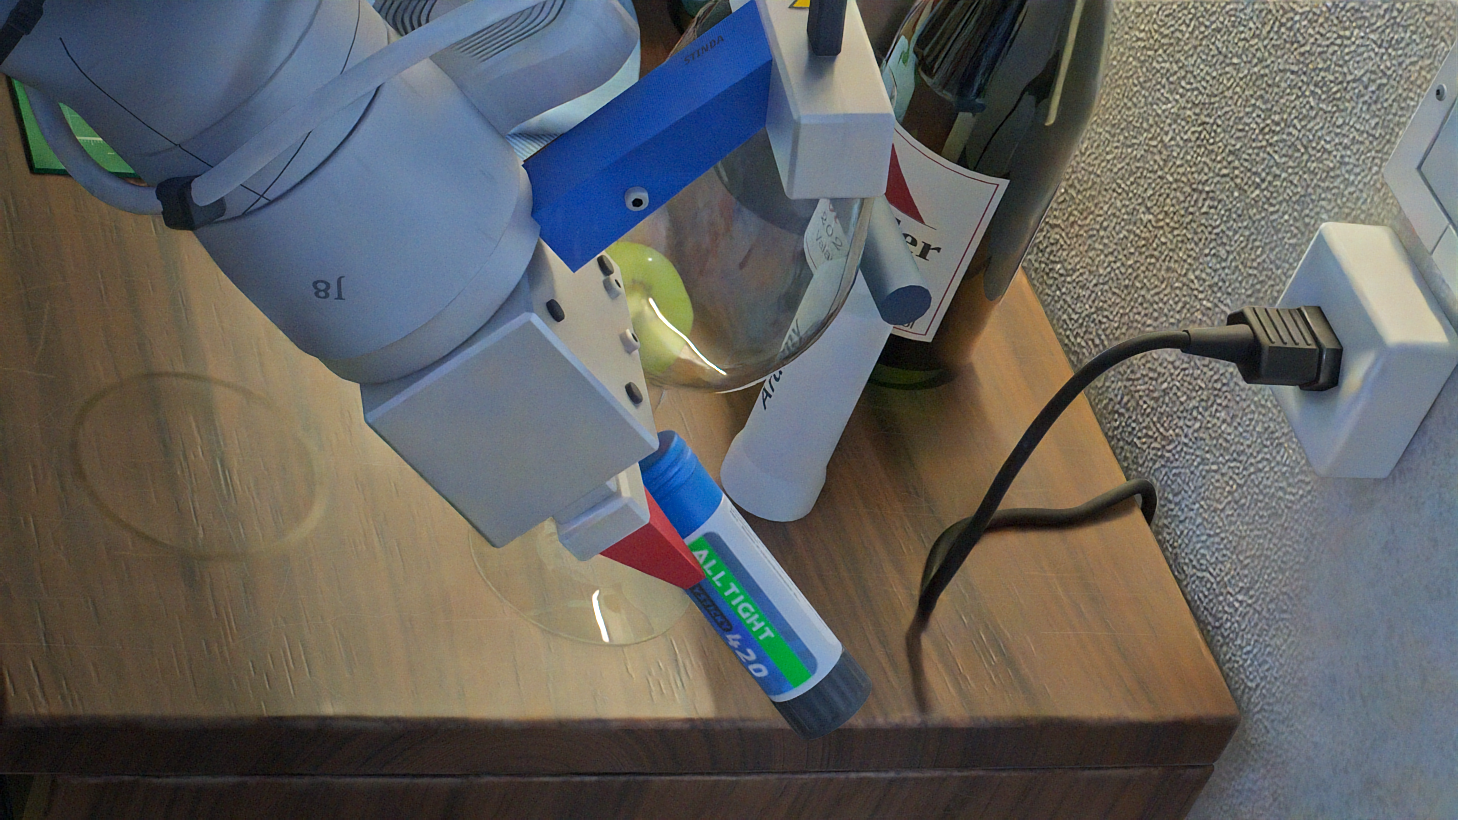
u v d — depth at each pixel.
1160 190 1.395
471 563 1.187
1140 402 1.398
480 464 0.884
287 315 0.854
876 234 1.207
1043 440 1.367
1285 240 1.317
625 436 0.890
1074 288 1.448
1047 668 1.266
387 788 1.137
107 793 1.089
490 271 0.863
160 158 0.816
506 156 0.874
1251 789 1.313
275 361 1.223
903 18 1.364
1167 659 1.297
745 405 1.310
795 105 0.843
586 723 1.153
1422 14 1.251
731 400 1.309
